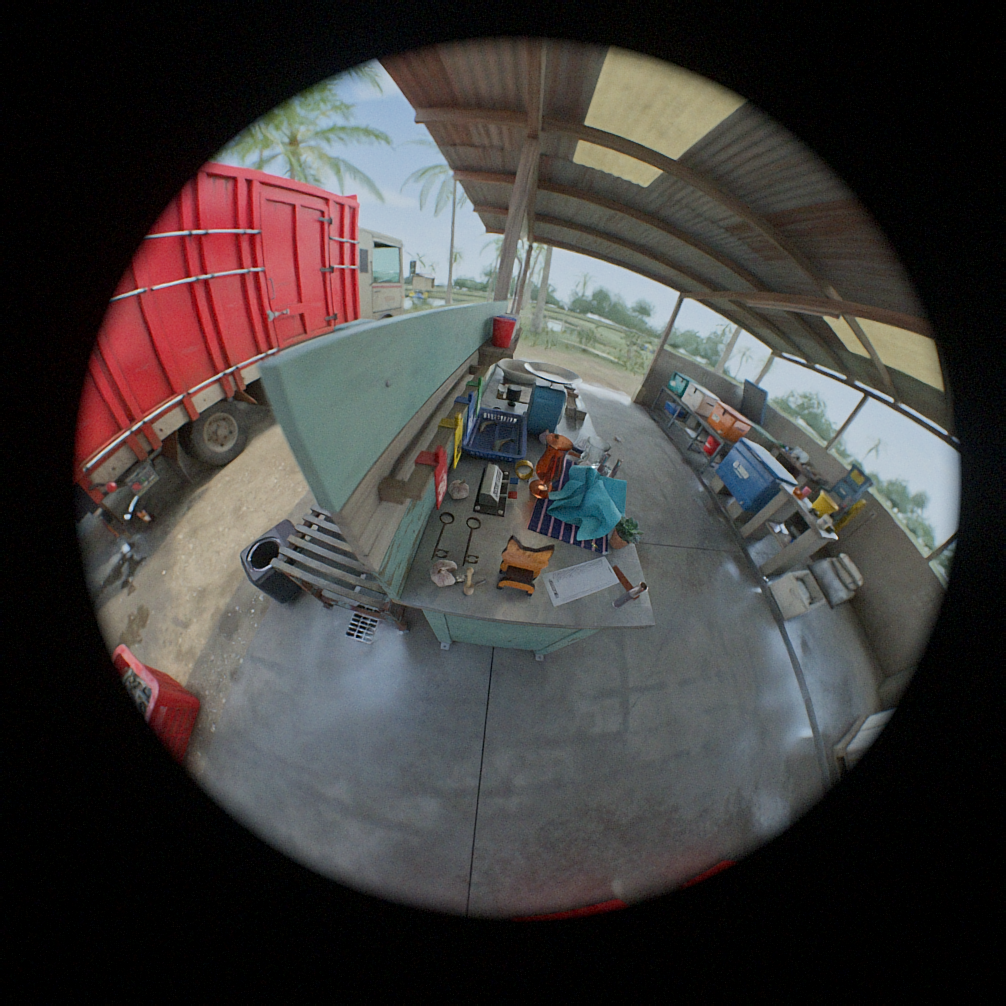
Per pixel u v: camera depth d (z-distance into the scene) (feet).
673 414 12.338
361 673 2.556
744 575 5.235
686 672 3.250
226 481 4.029
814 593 4.156
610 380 17.180
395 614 2.667
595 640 3.651
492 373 4.434
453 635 2.721
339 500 0.647
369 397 0.709
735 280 5.774
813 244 1.880
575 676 3.151
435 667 2.922
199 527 2.979
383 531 1.015
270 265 3.600
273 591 2.497
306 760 1.393
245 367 4.203
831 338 4.578
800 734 1.807
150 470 1.996
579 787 1.854
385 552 1.062
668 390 12.174
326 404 0.510
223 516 3.412
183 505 3.079
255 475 4.463
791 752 1.585
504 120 1.839
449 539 1.751
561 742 2.363
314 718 1.858
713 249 4.575
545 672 3.153
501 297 4.327
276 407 0.389
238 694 1.564
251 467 4.592
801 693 2.549
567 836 1.285
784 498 5.170
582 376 15.998
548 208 5.781
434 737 2.181
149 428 1.878
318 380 0.458
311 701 2.009
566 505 2.099
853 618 4.033
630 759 2.153
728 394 12.883
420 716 2.353
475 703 2.651
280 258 3.780
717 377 12.268
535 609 1.478
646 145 1.941
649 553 5.353
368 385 0.685
